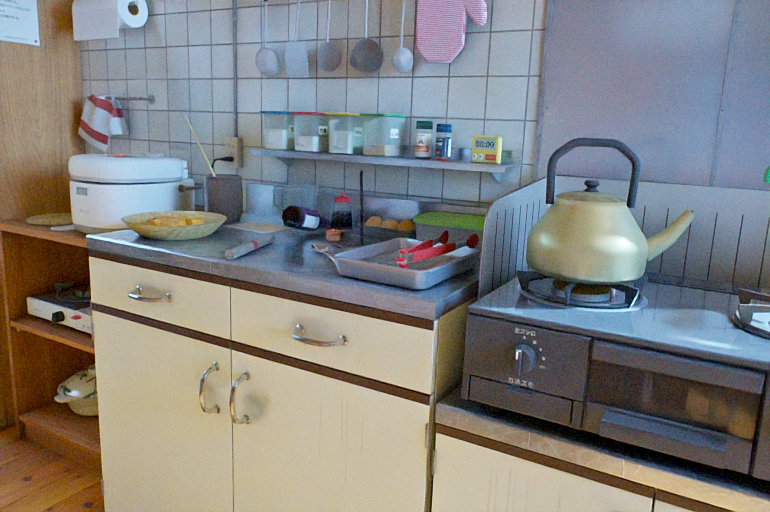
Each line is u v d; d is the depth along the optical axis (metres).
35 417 1.997
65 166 2.171
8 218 2.023
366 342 1.052
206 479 1.326
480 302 0.961
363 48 1.510
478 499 0.988
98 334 1.443
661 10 1.226
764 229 1.177
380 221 1.543
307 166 1.735
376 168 1.621
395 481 1.068
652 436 0.790
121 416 1.448
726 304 1.004
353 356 1.071
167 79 1.962
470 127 1.471
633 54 1.264
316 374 1.121
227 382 1.244
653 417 0.821
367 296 1.034
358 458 1.102
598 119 1.318
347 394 1.091
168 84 1.963
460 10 1.388
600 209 0.952
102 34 1.892
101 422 1.494
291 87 1.720
